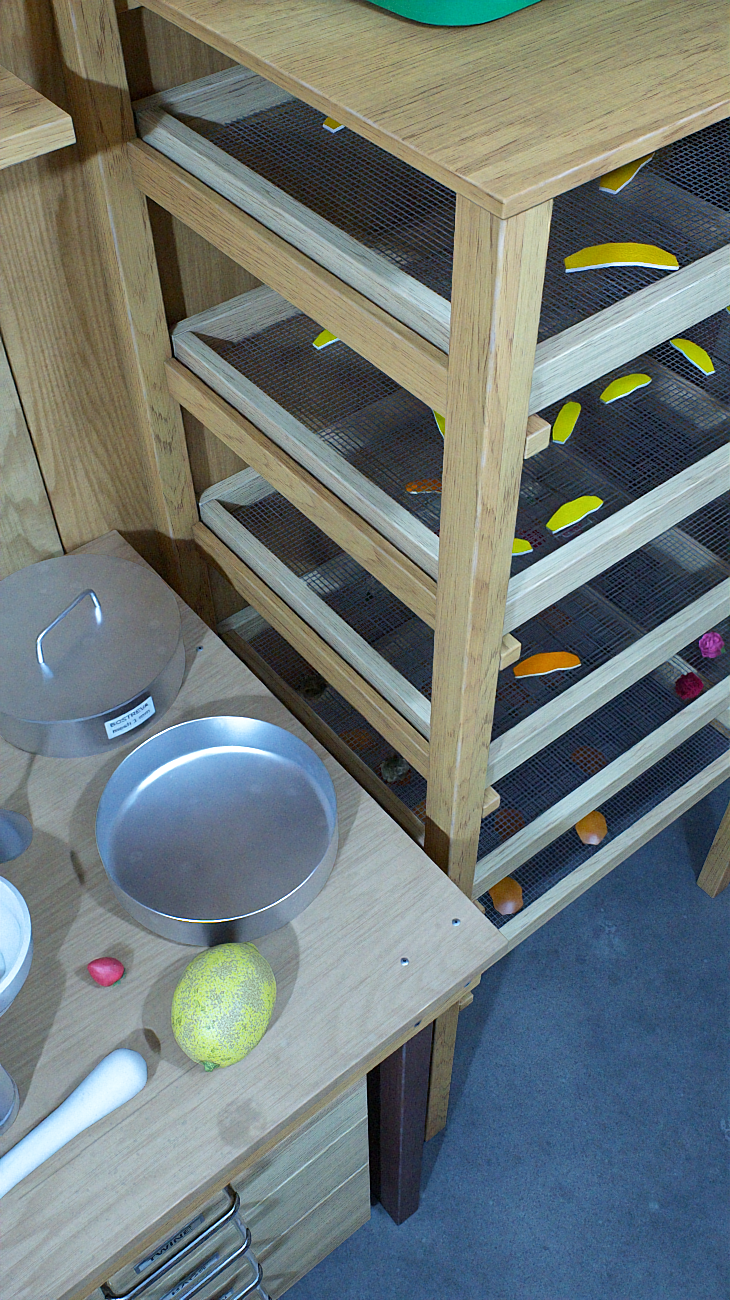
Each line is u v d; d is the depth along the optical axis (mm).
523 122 638
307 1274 1603
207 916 976
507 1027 1823
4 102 794
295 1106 878
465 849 1111
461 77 674
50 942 965
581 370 768
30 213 993
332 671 1174
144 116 954
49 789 1061
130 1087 862
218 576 1438
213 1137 864
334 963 950
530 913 1442
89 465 1201
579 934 1922
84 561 1155
